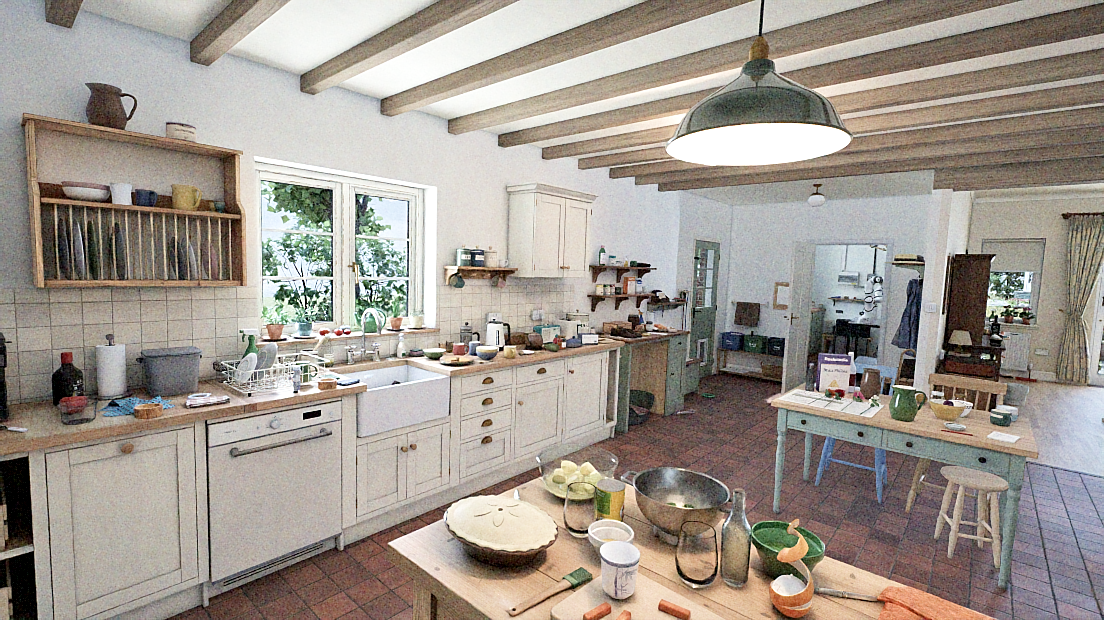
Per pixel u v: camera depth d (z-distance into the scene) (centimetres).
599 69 263.8
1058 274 792.7
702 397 625.7
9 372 210.0
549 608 97.9
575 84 286.6
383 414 278.2
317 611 222.6
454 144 371.8
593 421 436.8
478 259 381.1
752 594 104.3
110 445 192.5
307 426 247.6
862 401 323.7
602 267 496.2
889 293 642.0
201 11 215.6
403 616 221.3
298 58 262.7
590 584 102.3
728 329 783.3
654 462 408.5
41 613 181.7
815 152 105.3
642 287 573.5
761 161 114.4
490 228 405.0
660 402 544.1
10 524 192.0
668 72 248.3
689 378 619.5
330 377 274.2
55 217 201.2
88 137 223.0
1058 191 771.9
